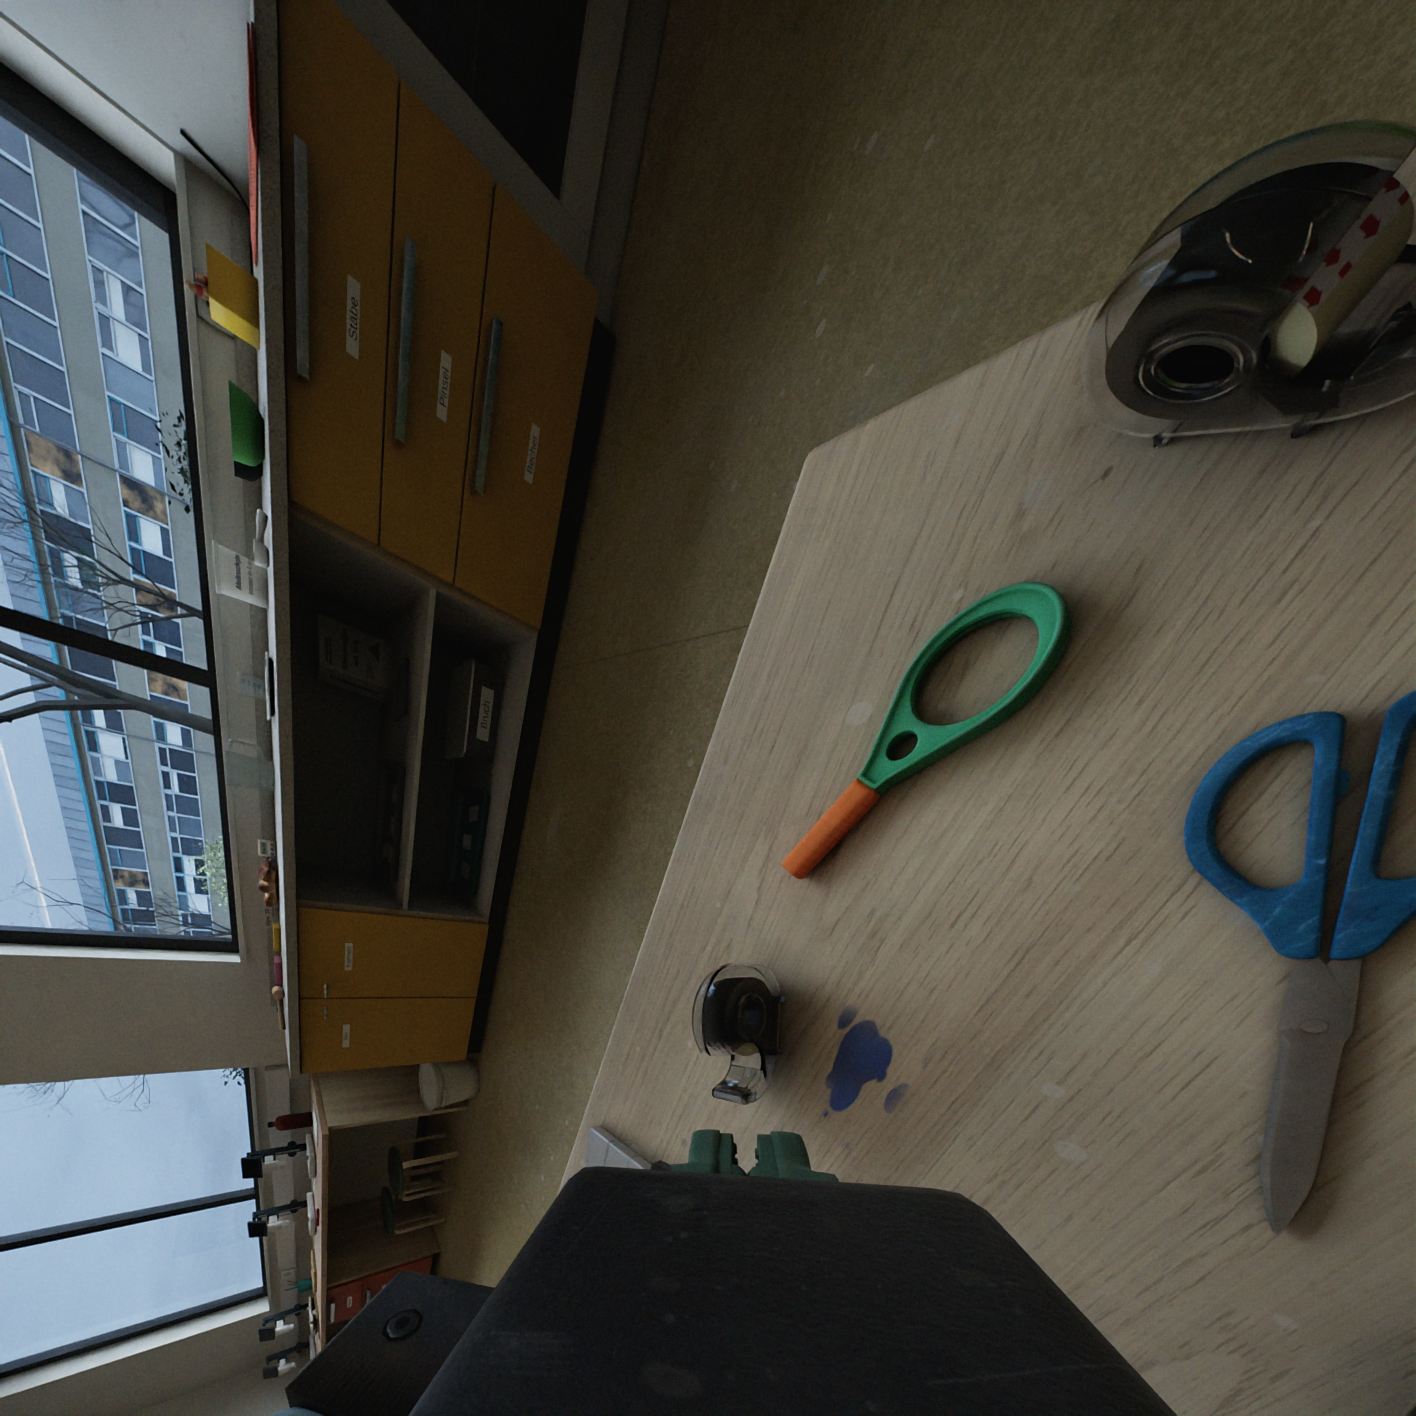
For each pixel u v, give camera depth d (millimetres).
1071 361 197
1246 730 167
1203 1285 180
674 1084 412
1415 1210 146
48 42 970
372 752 1904
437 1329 52
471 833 1952
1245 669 166
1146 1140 190
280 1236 2929
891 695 258
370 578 1339
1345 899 150
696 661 1068
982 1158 234
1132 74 521
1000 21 607
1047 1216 216
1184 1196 183
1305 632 156
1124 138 528
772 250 874
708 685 1043
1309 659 156
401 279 981
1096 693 196
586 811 1452
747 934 343
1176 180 500
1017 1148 223
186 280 1011
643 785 1233
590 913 1459
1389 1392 150
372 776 1946
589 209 1117
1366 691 148
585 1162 507
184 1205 2690
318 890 1671
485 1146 2283
